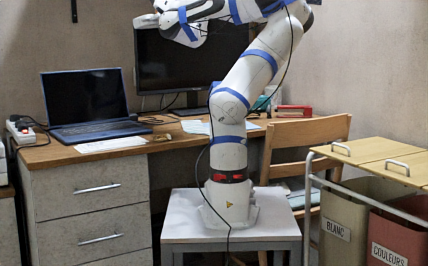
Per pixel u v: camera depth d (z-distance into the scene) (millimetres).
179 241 1366
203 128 1937
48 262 1644
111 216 1722
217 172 1483
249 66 1415
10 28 2005
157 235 1906
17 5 2002
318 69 2200
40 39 2067
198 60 2250
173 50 2187
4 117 2055
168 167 2375
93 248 1712
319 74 2198
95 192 1678
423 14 1700
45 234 1622
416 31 1733
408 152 1663
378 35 1882
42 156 1603
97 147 1685
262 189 1732
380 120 1924
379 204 1486
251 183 1543
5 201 1717
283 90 2442
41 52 2079
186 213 1531
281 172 1824
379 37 1879
